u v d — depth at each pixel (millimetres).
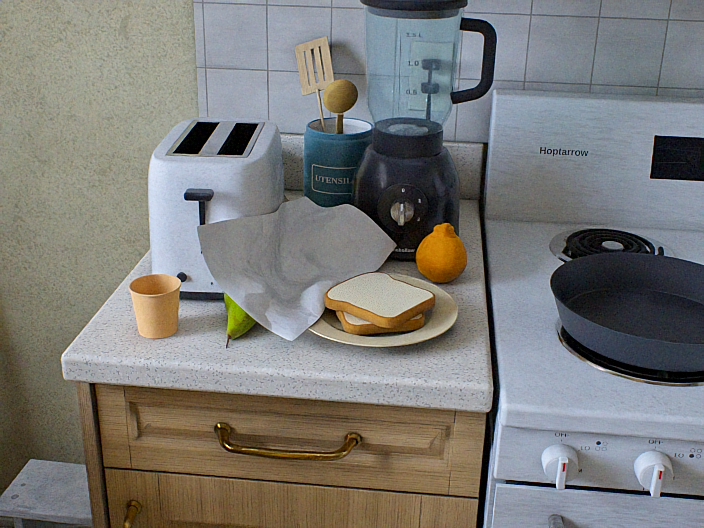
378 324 1039
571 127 1419
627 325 1079
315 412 1053
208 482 1110
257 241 1118
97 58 1530
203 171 1081
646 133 1410
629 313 1110
